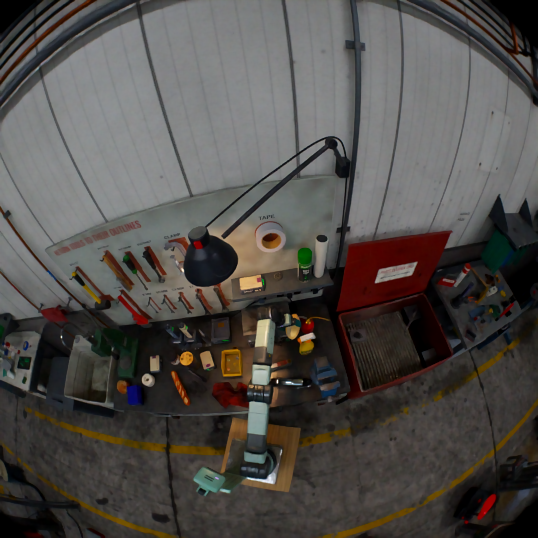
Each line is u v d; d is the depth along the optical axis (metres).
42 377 1.832
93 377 1.577
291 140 0.671
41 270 0.910
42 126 0.393
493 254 1.054
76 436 1.569
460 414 1.356
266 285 1.092
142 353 1.356
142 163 0.650
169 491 1.303
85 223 0.775
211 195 0.769
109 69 0.357
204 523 1.084
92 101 0.420
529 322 1.596
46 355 2.001
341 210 0.927
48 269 0.919
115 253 0.899
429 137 0.638
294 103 0.568
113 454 1.505
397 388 1.743
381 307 1.426
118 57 0.336
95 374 1.597
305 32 0.370
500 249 0.973
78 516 0.756
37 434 1.428
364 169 0.772
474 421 1.234
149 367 1.288
